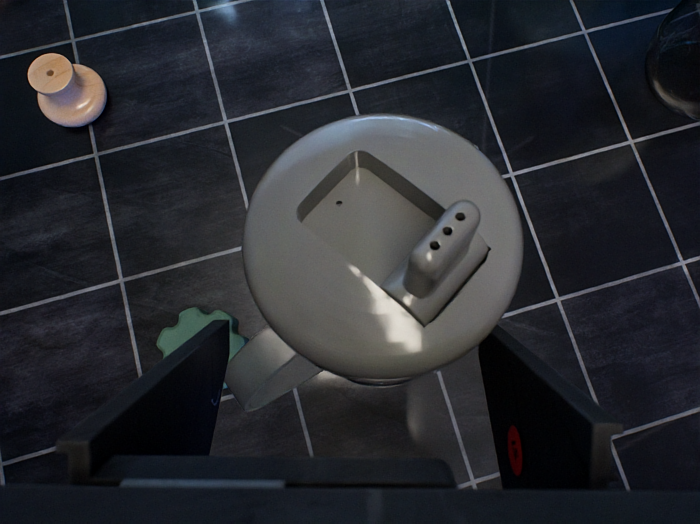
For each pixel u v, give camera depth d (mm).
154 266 283
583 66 316
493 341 135
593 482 79
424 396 273
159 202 291
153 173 295
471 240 111
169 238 287
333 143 136
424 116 306
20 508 59
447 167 131
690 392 277
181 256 285
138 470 74
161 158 297
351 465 76
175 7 317
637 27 323
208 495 62
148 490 63
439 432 269
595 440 79
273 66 310
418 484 72
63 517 57
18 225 286
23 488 63
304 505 60
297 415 269
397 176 132
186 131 300
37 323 276
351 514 58
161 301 280
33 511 58
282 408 270
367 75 311
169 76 307
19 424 265
